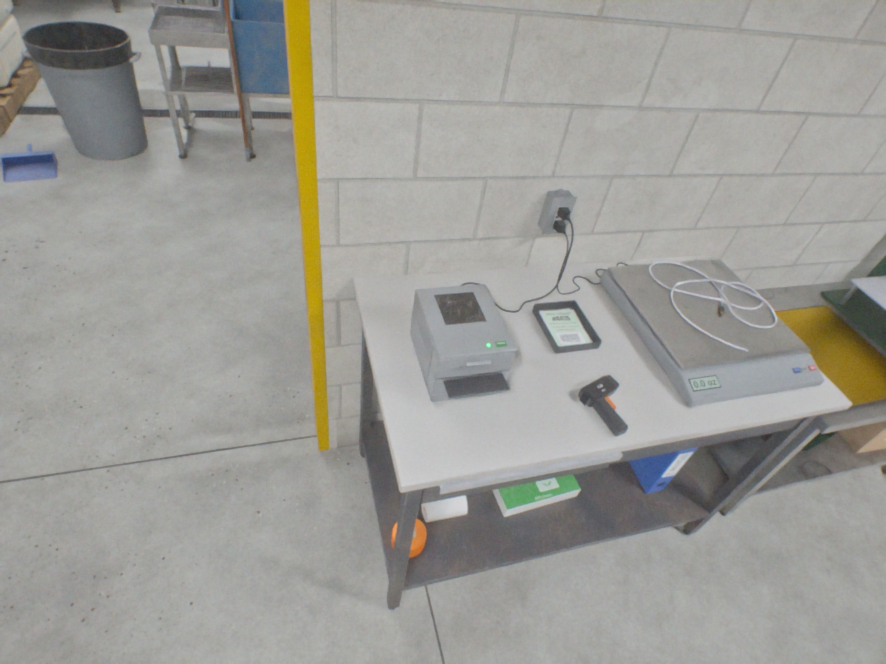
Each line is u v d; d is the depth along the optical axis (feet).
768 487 6.840
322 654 5.389
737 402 4.636
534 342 4.826
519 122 4.445
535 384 4.459
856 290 7.400
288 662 5.299
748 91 4.849
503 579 6.182
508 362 4.039
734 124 5.075
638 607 6.165
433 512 5.714
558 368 4.631
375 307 4.868
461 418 4.098
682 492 6.606
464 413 4.137
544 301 5.273
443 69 3.965
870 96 5.290
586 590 6.223
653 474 6.337
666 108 4.740
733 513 7.249
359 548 6.208
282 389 7.695
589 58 4.213
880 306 7.192
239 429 7.123
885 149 5.899
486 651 5.616
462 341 3.934
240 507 6.362
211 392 7.487
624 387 4.577
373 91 3.940
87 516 6.040
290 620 5.570
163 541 5.961
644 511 6.340
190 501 6.330
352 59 3.743
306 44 3.586
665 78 4.524
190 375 7.647
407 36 3.734
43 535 5.830
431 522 5.873
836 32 4.659
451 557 5.625
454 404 4.187
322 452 7.048
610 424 4.171
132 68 10.836
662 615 6.137
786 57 4.702
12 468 6.316
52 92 10.395
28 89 12.940
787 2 4.332
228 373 7.767
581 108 4.509
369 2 3.522
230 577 5.789
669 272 5.529
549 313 5.104
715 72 4.615
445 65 3.948
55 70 9.921
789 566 6.798
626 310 5.181
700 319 5.027
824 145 5.598
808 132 5.406
